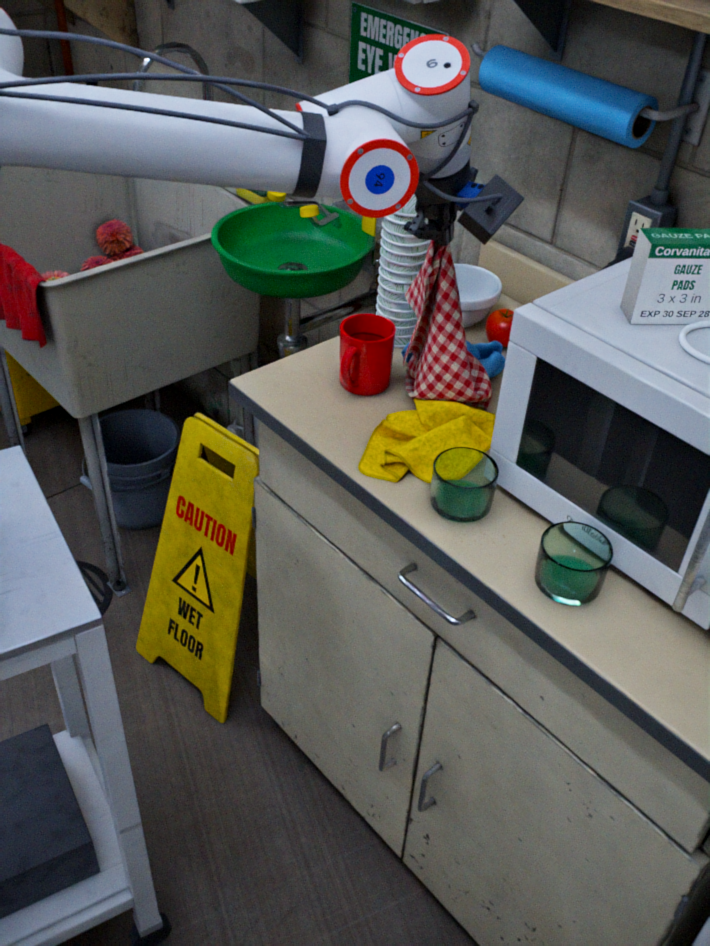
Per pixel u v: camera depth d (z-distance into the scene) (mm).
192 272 1914
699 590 1040
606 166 1422
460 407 1341
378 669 1487
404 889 1746
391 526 1230
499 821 1380
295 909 1708
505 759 1299
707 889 1202
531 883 1379
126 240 2331
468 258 1728
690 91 1249
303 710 1793
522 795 1302
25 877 1424
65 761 1675
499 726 1278
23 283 1754
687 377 988
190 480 1875
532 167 1531
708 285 1042
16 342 2025
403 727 1499
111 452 2504
